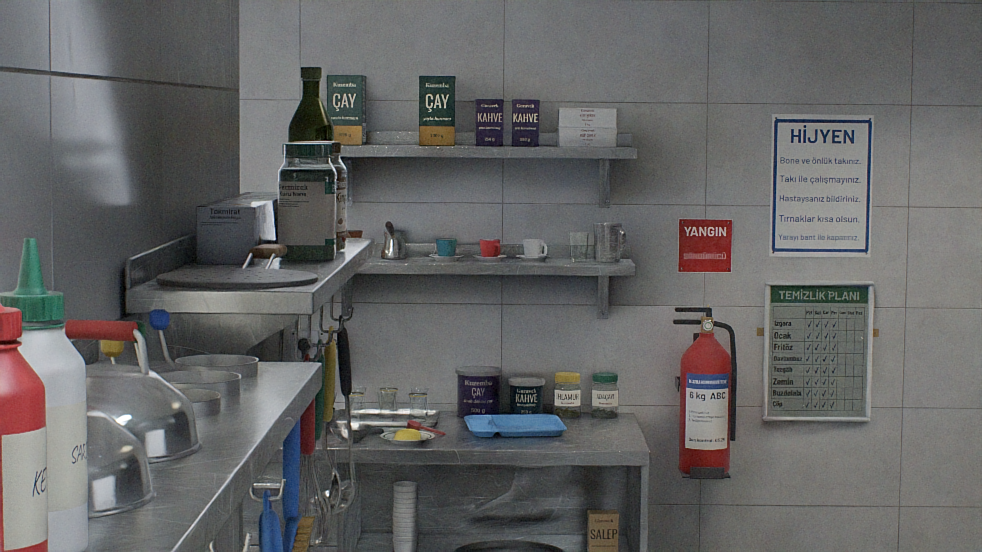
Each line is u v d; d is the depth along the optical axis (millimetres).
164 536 1207
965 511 5290
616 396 5155
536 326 5258
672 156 5207
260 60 5198
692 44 5177
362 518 5294
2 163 1697
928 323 5242
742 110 5193
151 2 2388
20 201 1761
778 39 5173
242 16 5187
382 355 5271
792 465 5285
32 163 1804
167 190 2514
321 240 2623
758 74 5183
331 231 2630
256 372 1955
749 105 5191
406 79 5198
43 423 1049
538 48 5185
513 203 5227
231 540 3117
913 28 5166
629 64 5185
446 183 5223
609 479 5273
